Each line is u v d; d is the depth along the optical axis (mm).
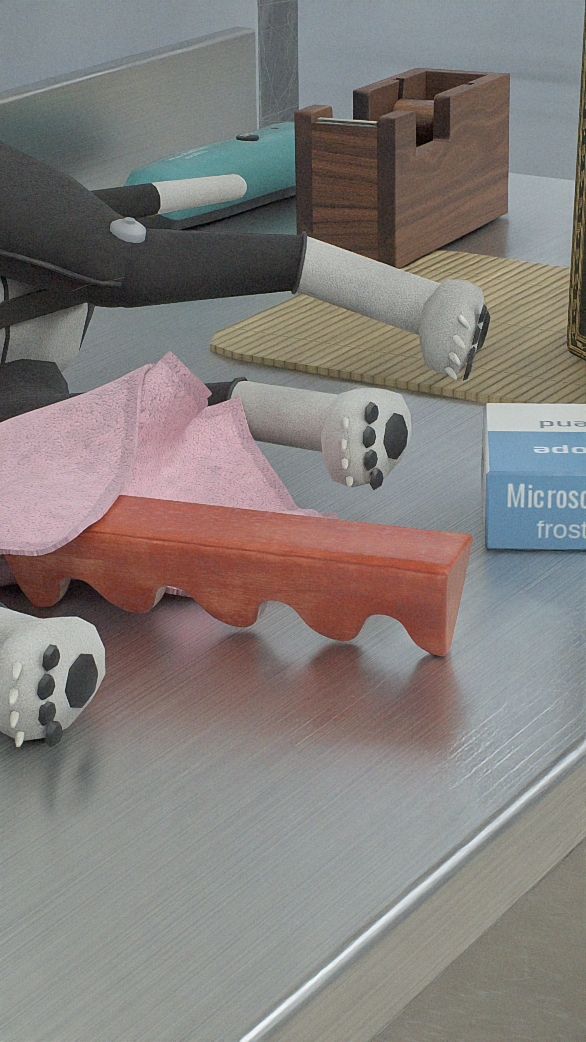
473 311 971
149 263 958
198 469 932
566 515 896
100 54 1473
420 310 990
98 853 693
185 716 776
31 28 1412
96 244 955
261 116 1632
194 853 693
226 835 703
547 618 845
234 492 922
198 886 675
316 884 676
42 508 836
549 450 914
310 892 672
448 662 812
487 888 708
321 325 1164
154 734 764
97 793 728
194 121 1496
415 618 806
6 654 744
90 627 767
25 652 743
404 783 732
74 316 1017
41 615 852
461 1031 2189
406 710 778
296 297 1209
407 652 820
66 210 969
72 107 1390
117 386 890
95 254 953
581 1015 2211
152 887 675
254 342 1139
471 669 807
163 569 825
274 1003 620
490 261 1268
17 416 909
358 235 1250
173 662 814
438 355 974
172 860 689
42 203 970
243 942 647
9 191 973
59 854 693
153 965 637
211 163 1345
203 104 1501
